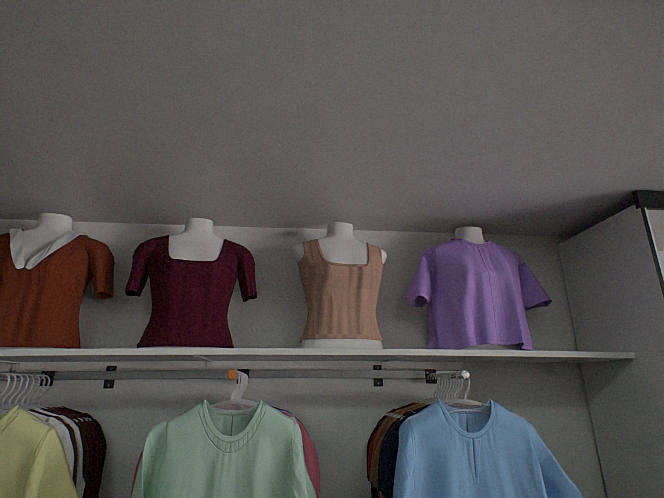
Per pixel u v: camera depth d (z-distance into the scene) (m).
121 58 0.912
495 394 1.714
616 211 1.696
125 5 0.789
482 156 1.291
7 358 1.409
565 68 0.945
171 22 0.823
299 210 1.672
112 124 1.134
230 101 1.042
